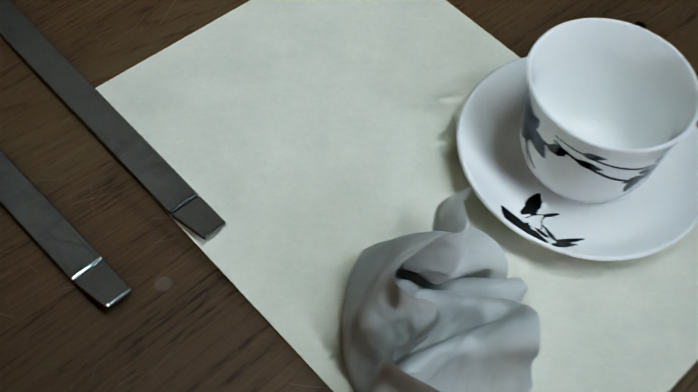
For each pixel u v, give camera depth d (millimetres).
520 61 512
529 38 552
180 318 428
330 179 480
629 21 566
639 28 459
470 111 490
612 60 475
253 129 495
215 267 446
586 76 486
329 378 416
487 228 469
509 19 560
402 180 483
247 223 460
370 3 558
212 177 475
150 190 464
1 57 513
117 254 446
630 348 435
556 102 495
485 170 474
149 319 427
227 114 500
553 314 443
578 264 460
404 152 494
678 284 458
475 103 494
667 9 575
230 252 450
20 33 519
